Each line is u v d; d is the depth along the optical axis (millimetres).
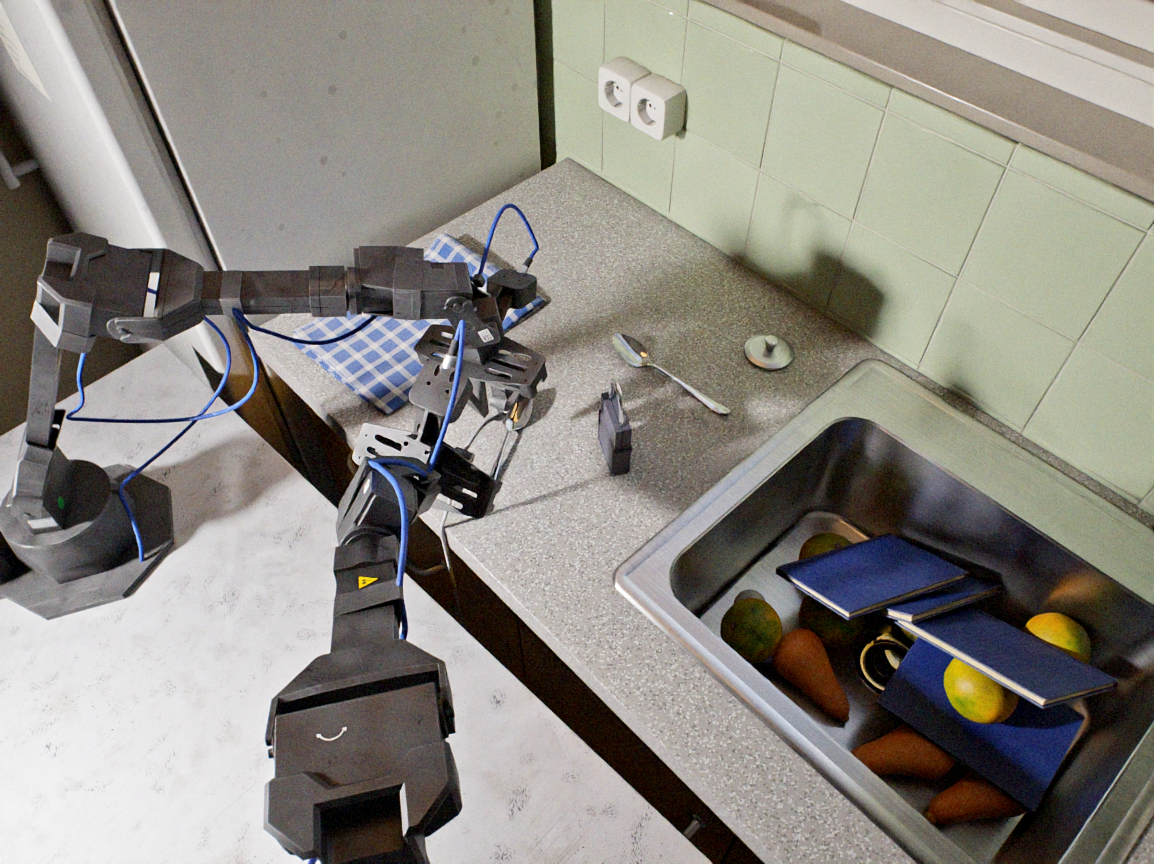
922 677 1013
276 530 1067
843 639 1092
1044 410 1056
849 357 1185
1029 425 1085
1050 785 1016
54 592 1007
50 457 903
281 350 1203
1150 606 950
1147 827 810
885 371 1164
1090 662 1051
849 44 997
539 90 1445
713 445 1093
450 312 854
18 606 1006
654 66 1219
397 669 510
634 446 1094
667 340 1209
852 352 1191
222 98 1034
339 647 543
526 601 961
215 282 810
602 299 1261
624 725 1065
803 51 1027
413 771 449
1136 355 931
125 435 1163
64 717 924
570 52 1333
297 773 451
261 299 806
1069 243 917
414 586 1018
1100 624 1011
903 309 1131
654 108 1225
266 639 978
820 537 1164
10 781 883
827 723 1066
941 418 1114
